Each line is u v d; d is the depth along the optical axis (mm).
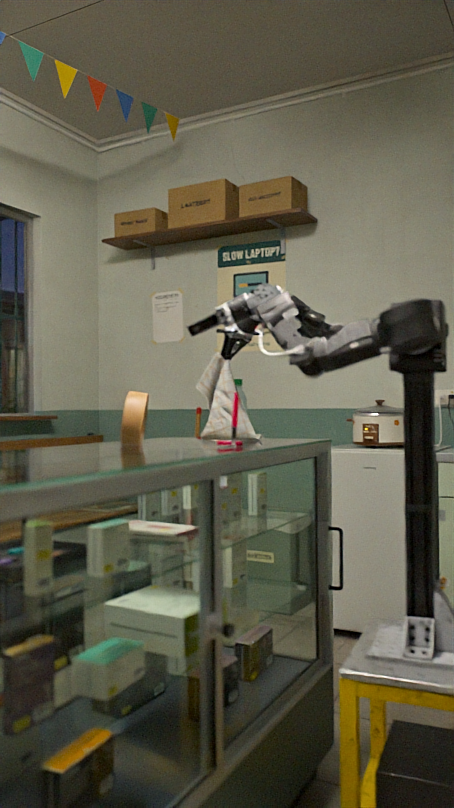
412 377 1446
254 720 1440
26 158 3659
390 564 2770
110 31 2973
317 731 1709
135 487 1033
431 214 3222
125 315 4088
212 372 1822
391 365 1424
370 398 3358
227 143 3758
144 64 3261
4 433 3493
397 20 2907
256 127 3672
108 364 4147
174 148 3927
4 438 3492
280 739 1502
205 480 1230
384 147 3333
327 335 1652
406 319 1288
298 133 3554
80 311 4038
